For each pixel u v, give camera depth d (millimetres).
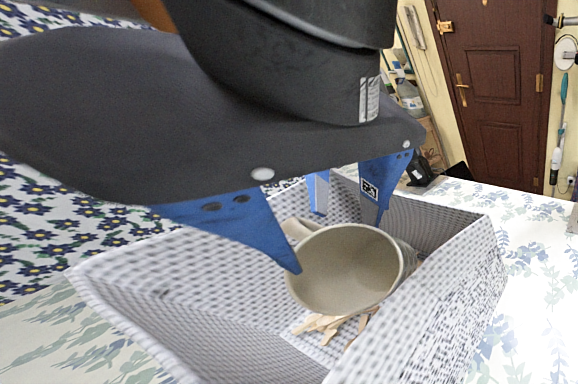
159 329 150
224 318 244
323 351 285
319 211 194
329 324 291
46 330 311
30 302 346
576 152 1576
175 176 53
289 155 72
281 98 64
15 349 291
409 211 294
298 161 76
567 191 1889
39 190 345
